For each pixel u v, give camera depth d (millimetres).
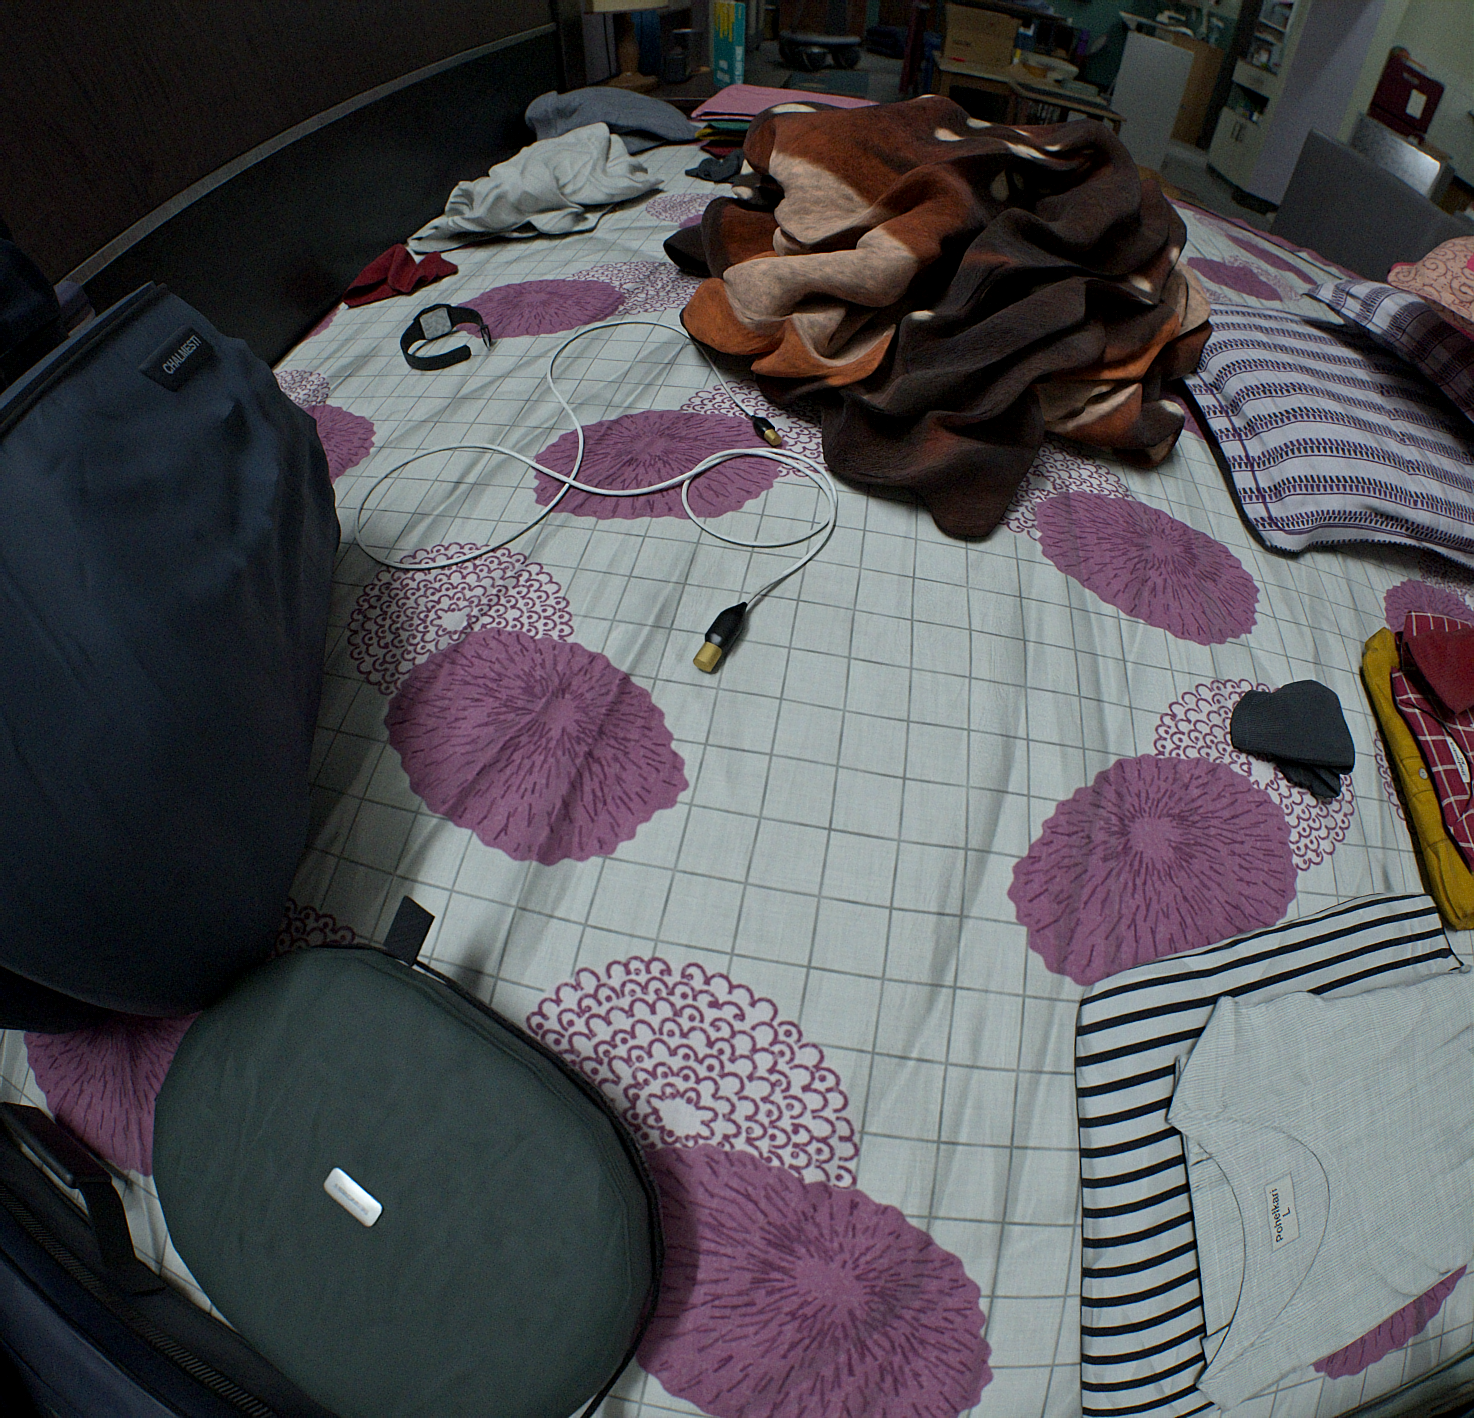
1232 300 703
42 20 175
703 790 338
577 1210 190
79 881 147
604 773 342
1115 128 1703
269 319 539
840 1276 224
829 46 3477
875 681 373
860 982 290
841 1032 279
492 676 371
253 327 521
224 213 432
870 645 385
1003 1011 282
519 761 344
